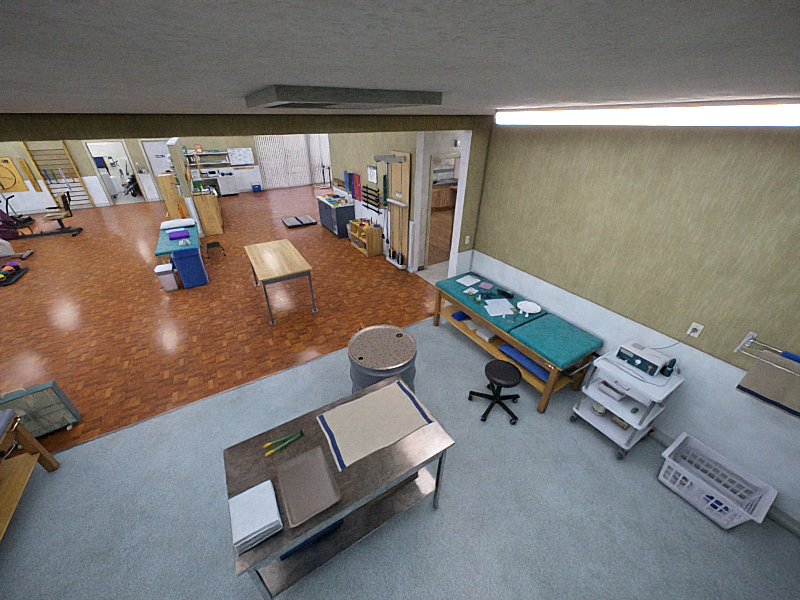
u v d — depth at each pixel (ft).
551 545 7.064
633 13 0.541
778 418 6.992
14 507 7.072
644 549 6.989
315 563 6.029
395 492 7.172
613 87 1.802
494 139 11.709
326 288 17.955
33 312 15.853
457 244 13.677
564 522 7.465
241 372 11.984
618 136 8.271
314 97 1.685
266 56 0.881
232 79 1.359
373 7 0.505
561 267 10.675
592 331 10.272
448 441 6.325
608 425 9.082
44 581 6.557
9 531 7.363
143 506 7.826
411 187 17.310
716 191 6.938
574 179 9.544
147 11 0.517
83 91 1.847
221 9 0.509
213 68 1.075
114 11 0.516
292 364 12.363
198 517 7.602
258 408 10.478
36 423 9.318
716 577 6.556
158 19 0.557
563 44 0.761
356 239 24.091
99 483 8.330
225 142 38.953
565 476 8.427
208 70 1.116
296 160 43.872
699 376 8.061
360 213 24.278
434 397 10.853
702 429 8.304
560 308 11.090
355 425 6.645
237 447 6.233
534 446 9.206
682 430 8.723
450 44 0.754
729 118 3.104
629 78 1.407
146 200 37.470
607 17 0.561
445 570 6.682
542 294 11.598
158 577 6.605
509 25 0.605
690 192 7.318
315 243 24.560
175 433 9.654
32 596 6.350
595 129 8.699
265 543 4.813
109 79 1.335
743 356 7.251
